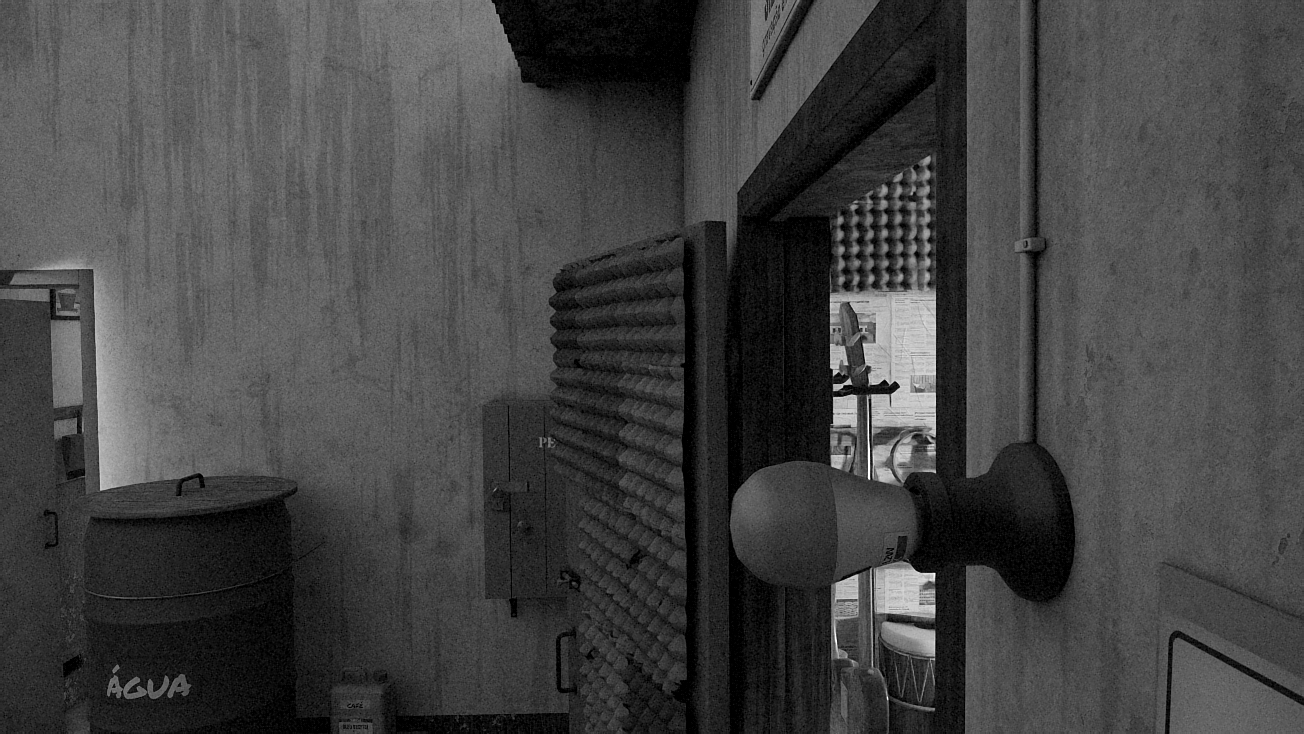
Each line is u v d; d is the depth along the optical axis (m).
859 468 1.652
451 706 2.891
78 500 2.387
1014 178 0.412
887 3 0.609
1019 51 0.405
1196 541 0.282
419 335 2.848
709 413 1.418
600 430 1.821
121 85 2.796
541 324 2.857
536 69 2.514
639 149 2.847
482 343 2.854
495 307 2.852
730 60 1.536
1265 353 0.250
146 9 2.790
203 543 2.296
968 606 0.475
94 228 2.809
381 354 2.847
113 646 2.266
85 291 2.814
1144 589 0.311
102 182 2.804
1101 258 0.337
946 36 0.498
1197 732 0.274
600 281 1.864
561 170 2.843
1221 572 0.270
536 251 2.849
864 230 2.835
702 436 1.431
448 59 2.821
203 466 2.843
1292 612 0.240
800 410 1.429
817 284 1.423
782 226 1.410
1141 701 0.313
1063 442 0.368
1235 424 0.263
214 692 2.317
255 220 2.822
